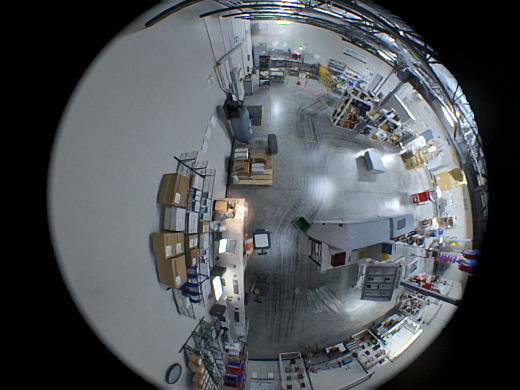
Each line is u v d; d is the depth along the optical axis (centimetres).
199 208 140.7
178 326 67.6
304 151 368.1
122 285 30.9
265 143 372.8
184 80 88.2
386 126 285.2
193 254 118.0
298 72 527.4
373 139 397.0
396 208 326.5
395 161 382.3
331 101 451.6
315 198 333.2
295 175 348.2
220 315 148.6
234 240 234.5
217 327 137.4
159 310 55.8
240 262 225.3
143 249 66.0
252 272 285.1
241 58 273.0
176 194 96.3
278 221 318.2
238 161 292.5
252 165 315.0
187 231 114.2
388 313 202.5
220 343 140.3
